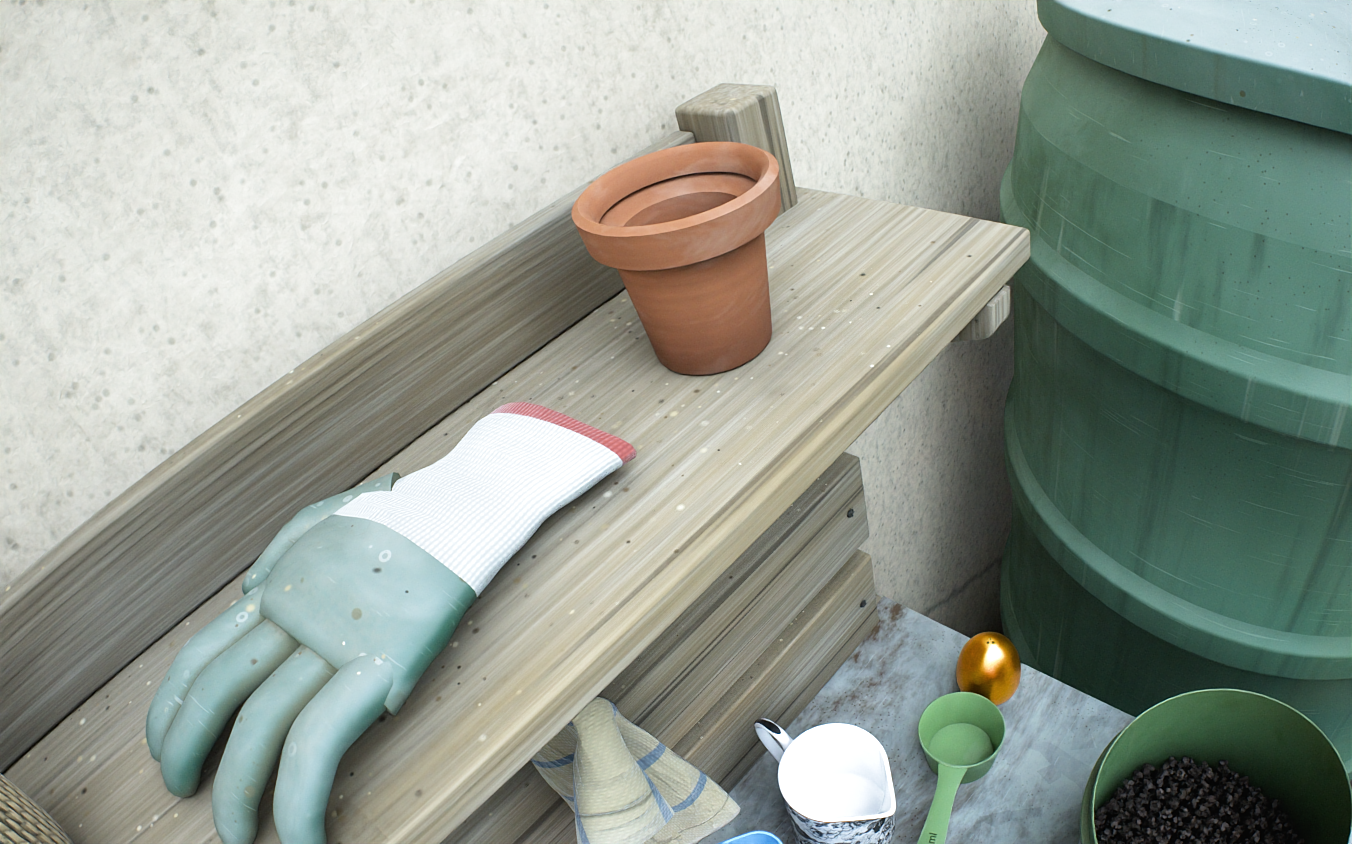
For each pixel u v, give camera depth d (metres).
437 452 0.388
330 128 0.356
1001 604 0.936
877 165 0.664
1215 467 0.504
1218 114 0.408
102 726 0.299
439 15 0.372
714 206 0.383
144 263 0.316
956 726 0.638
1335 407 0.407
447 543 0.290
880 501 0.851
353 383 0.365
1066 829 0.552
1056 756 0.599
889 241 0.440
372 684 0.249
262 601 0.286
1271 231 0.398
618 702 0.503
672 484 0.333
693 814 0.445
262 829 0.248
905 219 0.455
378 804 0.249
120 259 0.308
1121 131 0.472
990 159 0.801
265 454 0.345
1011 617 0.904
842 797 0.616
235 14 0.306
